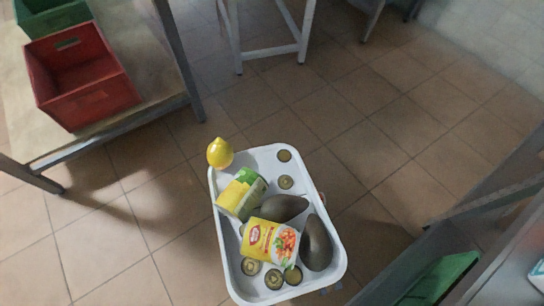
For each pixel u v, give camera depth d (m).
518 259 0.418
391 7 1.774
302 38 1.301
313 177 1.091
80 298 0.847
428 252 0.827
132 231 0.964
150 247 0.936
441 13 1.546
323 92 1.347
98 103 0.904
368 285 0.794
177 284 0.875
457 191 1.066
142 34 1.238
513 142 1.199
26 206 1.007
